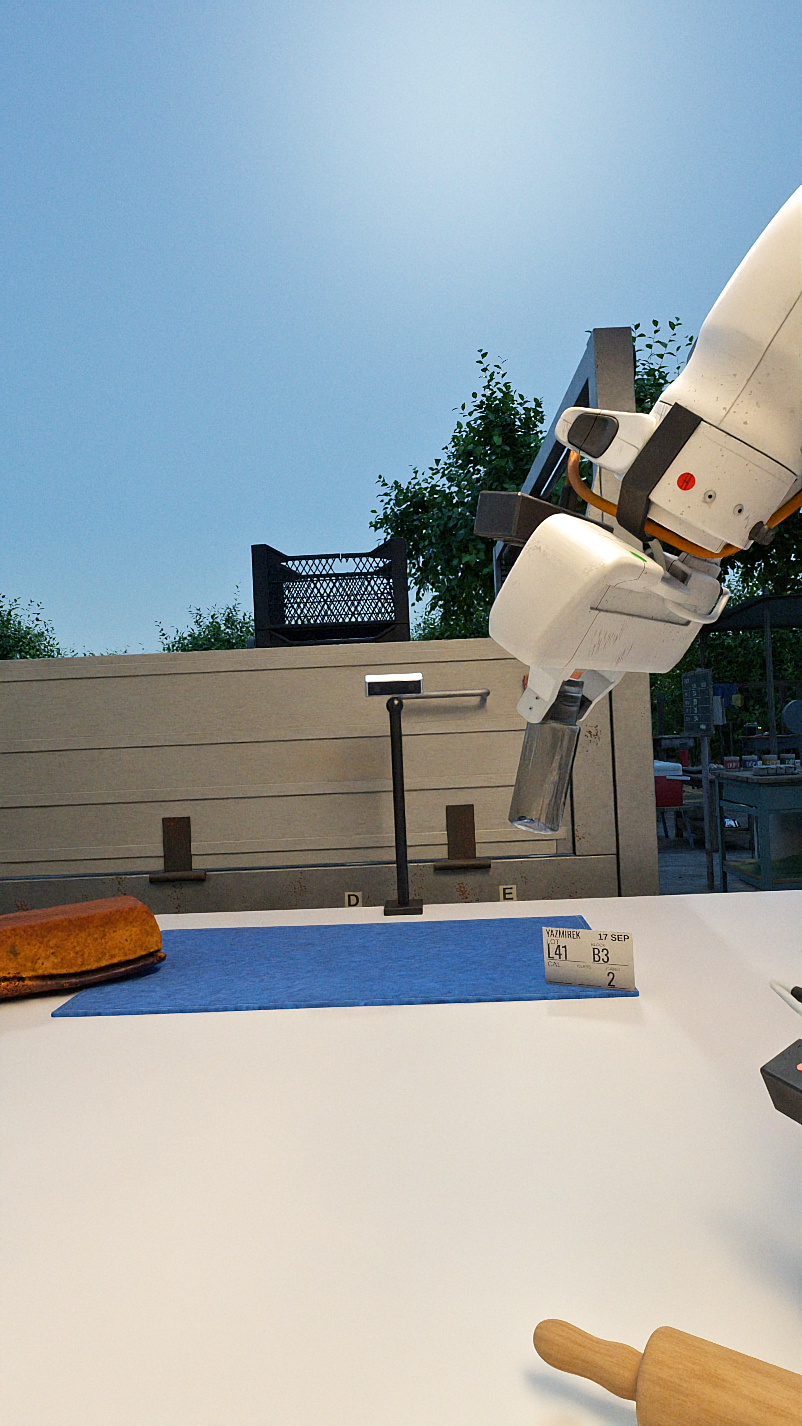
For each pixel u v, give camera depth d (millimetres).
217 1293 427
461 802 1482
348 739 1486
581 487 494
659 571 439
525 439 10212
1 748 1488
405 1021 810
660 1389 313
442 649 1487
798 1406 294
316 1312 410
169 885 1486
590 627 449
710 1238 454
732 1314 395
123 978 980
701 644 10335
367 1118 613
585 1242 456
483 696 1485
